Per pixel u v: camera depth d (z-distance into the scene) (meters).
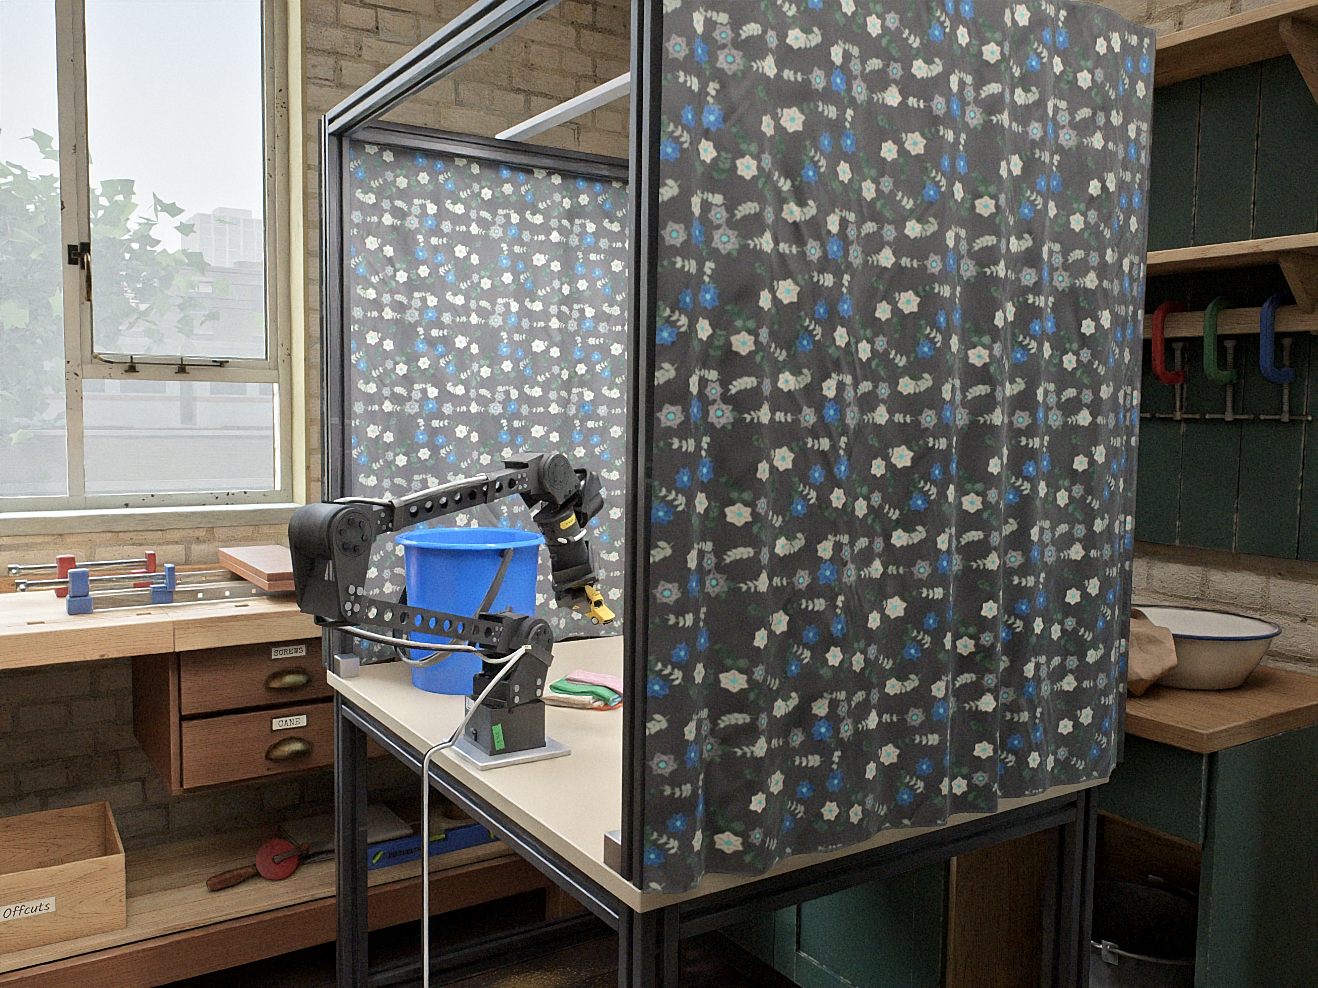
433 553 1.892
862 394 1.251
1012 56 1.335
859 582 1.266
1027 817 1.525
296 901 2.464
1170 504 2.121
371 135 2.018
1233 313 1.951
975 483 1.350
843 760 1.261
